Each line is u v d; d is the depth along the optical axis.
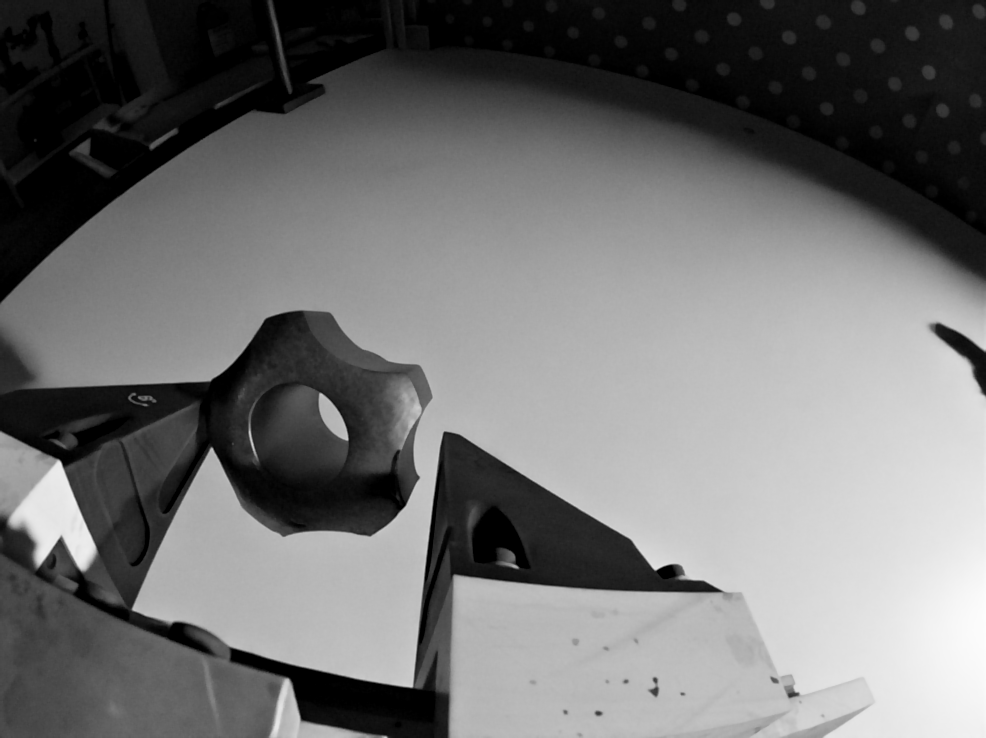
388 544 0.158
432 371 0.205
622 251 0.255
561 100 0.399
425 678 0.054
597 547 0.068
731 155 0.342
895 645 0.119
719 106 0.417
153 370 0.205
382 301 0.231
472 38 0.518
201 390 0.092
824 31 0.301
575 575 0.058
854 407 0.190
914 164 0.331
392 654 0.133
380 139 0.349
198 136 0.554
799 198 0.306
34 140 2.119
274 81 0.618
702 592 0.058
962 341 0.217
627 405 0.193
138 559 0.063
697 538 0.157
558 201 0.286
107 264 0.267
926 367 0.204
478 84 0.428
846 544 0.149
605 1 0.403
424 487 0.172
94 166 0.529
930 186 0.332
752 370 0.204
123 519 0.059
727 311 0.228
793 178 0.326
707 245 0.261
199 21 1.482
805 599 0.138
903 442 0.176
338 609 0.142
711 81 0.413
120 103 1.747
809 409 0.190
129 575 0.059
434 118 0.372
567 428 0.187
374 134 0.356
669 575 0.063
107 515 0.053
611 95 0.413
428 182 0.302
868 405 0.190
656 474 0.174
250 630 0.134
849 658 0.120
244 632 0.133
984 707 0.087
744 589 0.143
